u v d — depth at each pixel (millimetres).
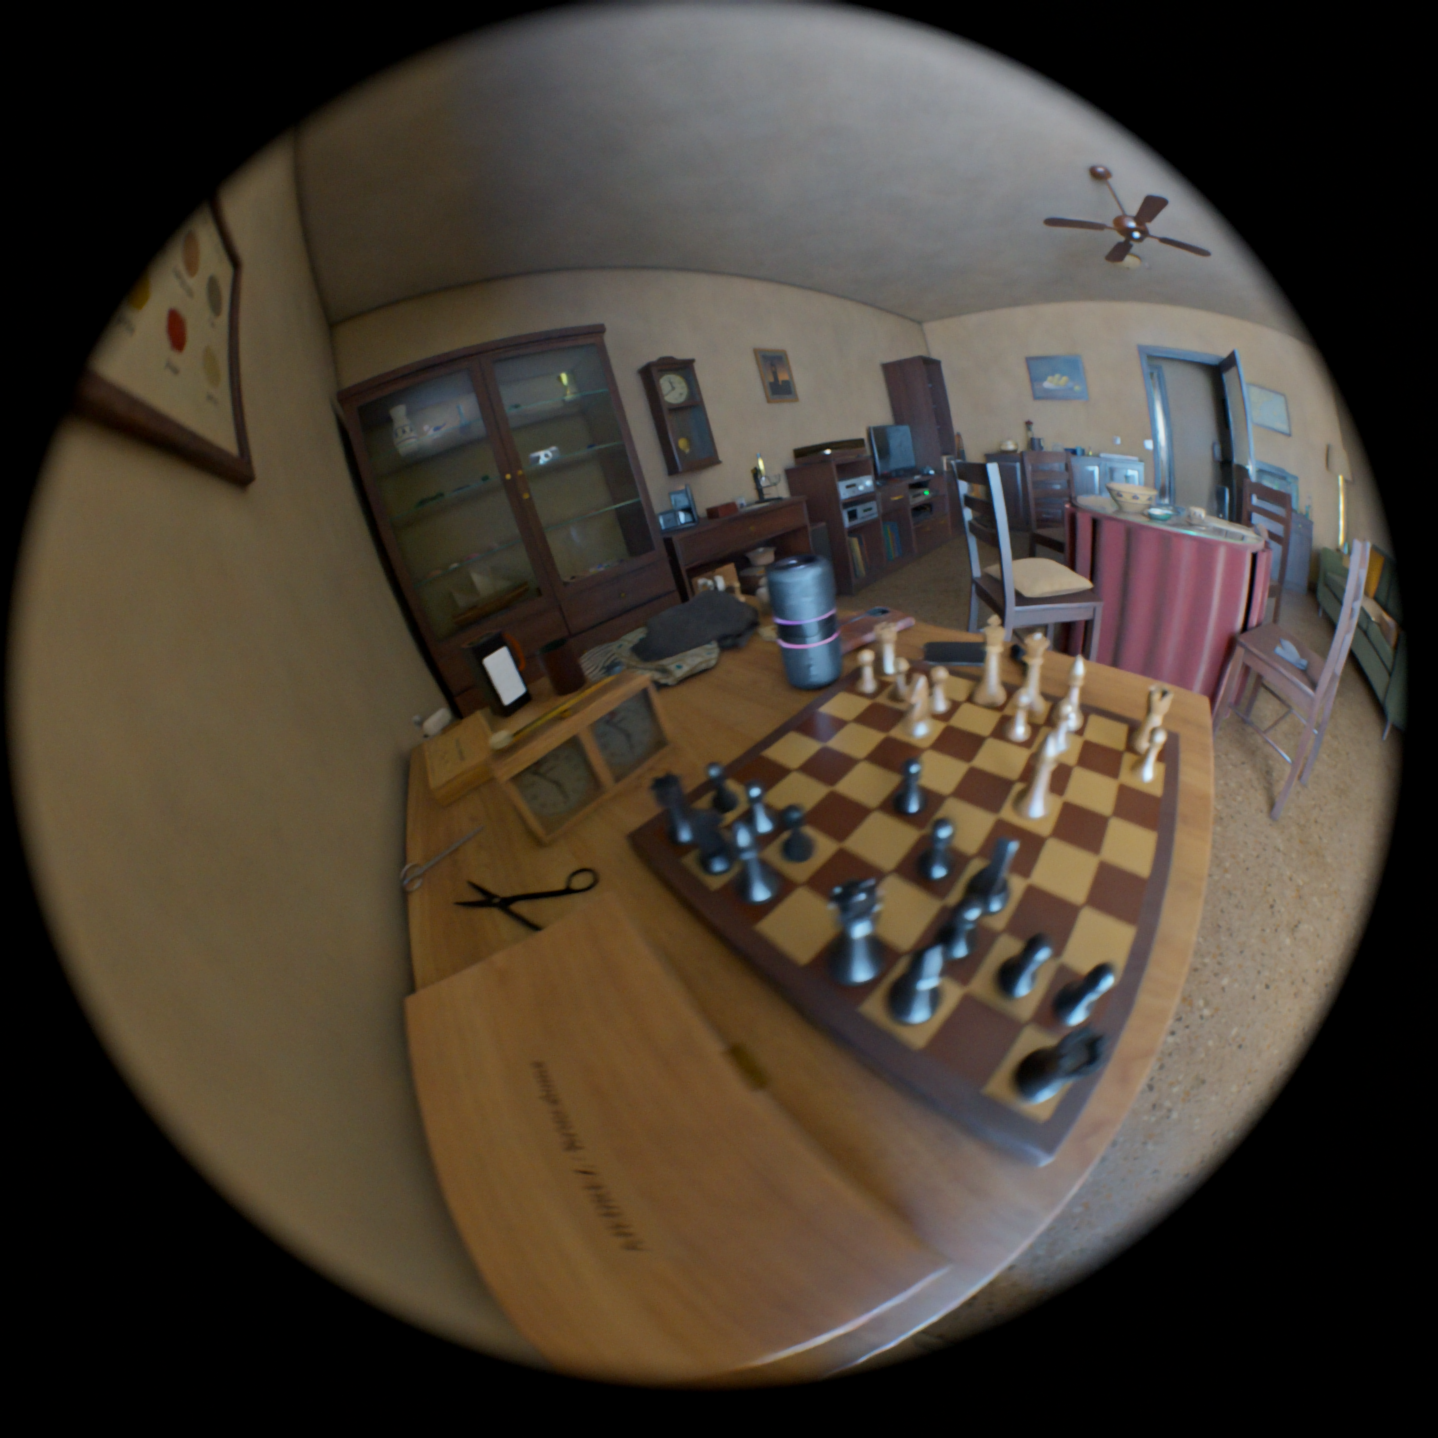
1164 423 2304
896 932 220
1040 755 234
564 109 349
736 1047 137
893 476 3402
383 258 769
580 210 1032
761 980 232
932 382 3186
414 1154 108
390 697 790
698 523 2258
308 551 525
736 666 645
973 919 174
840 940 206
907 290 2445
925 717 369
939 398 3237
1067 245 969
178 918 71
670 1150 97
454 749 573
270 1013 100
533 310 1577
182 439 118
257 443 325
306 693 376
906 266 1953
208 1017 53
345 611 671
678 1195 78
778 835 321
